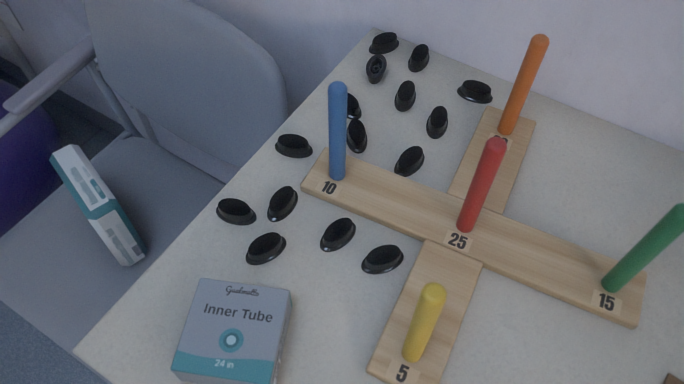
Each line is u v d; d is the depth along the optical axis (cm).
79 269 106.9
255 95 90.1
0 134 102.4
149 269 58.3
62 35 151.1
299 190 64.5
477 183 52.0
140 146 124.8
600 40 64.0
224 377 47.8
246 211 60.6
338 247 59.6
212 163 157.6
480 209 56.1
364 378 51.7
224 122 102.6
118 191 117.7
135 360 52.6
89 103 179.3
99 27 102.4
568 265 57.3
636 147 68.7
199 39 92.7
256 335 50.0
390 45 78.4
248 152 102.3
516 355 53.1
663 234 45.8
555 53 68.5
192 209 115.6
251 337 49.9
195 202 116.7
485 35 72.5
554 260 57.7
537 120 71.4
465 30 73.7
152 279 57.6
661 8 57.6
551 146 68.8
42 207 114.4
